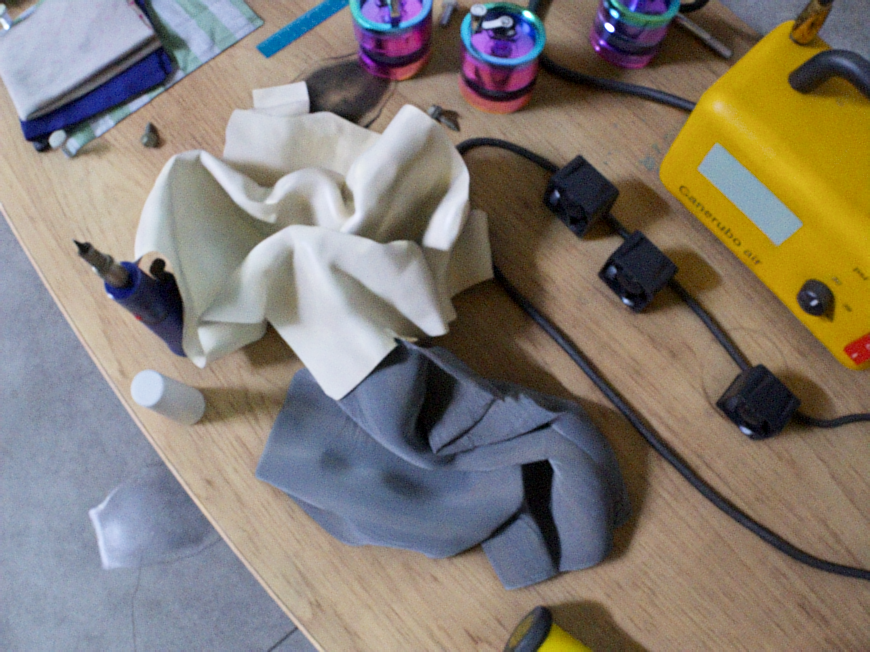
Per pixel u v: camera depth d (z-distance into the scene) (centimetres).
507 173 48.2
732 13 54.0
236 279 38.2
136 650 112.5
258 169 44.1
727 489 41.0
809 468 41.3
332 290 36.8
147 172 48.2
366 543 38.9
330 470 39.3
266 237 44.0
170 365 43.5
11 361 130.7
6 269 137.6
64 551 118.2
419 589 39.1
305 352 41.0
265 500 40.8
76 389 129.0
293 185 41.1
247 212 41.3
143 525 120.5
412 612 38.6
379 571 39.4
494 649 37.9
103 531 119.9
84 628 113.4
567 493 38.0
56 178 48.2
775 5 49.8
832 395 42.9
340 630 38.2
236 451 41.7
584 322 44.6
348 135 45.8
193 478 41.1
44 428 126.2
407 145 39.2
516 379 43.4
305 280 38.2
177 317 38.9
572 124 49.6
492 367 43.6
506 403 40.0
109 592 116.0
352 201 43.2
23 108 46.5
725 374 43.5
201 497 40.7
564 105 50.2
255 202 40.7
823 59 33.1
